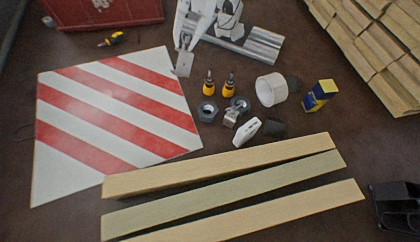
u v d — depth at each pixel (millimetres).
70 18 640
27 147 477
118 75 599
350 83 644
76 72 595
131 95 565
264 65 660
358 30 545
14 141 483
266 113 566
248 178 404
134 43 676
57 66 606
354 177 488
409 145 542
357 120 573
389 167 507
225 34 601
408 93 471
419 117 592
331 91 472
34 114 521
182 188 452
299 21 795
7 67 593
